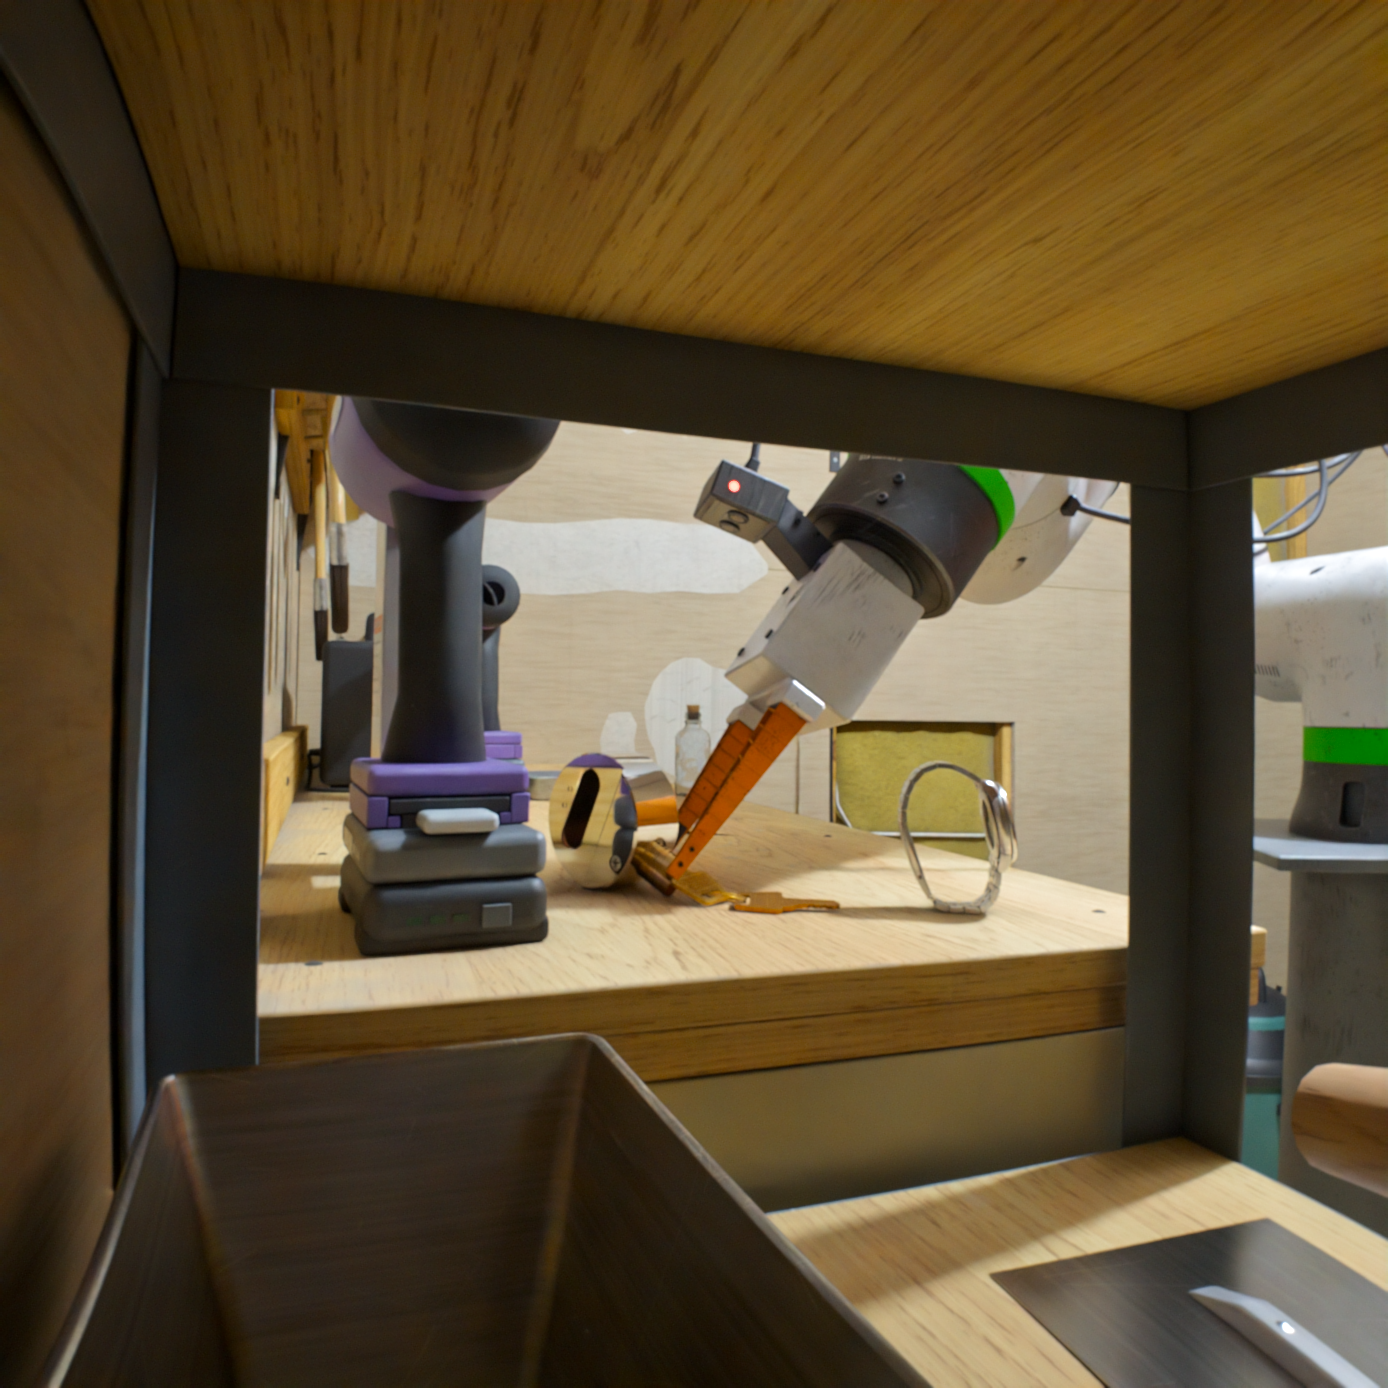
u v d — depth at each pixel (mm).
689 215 264
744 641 1794
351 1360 233
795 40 191
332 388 312
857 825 1893
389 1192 245
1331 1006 818
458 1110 256
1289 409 378
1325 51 189
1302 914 855
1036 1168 390
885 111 215
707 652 1770
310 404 1226
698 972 373
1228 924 404
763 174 243
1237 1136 393
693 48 195
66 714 217
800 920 466
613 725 1709
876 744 1910
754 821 864
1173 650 424
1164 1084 419
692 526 1765
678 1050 365
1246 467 398
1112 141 222
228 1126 236
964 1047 405
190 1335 193
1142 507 420
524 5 182
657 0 180
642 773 531
